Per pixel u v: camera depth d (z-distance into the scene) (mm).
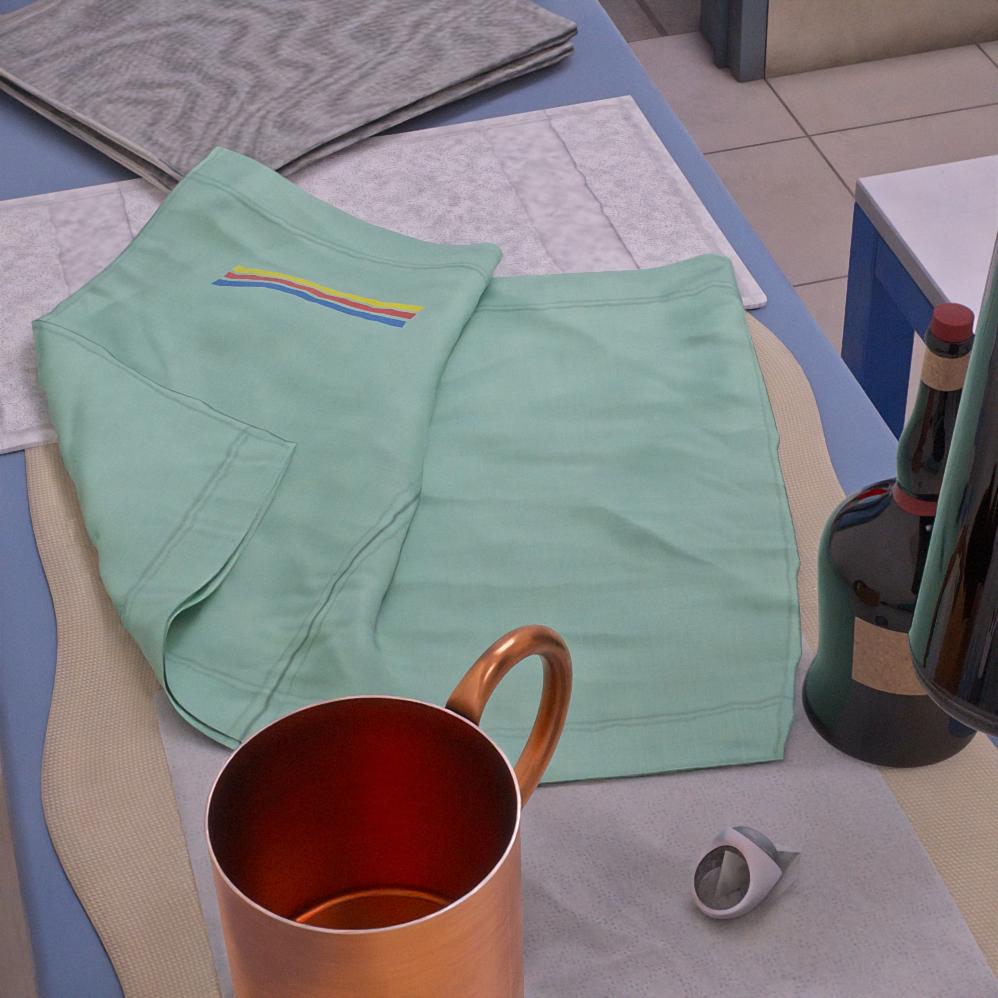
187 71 1093
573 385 911
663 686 776
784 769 748
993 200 1334
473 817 670
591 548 834
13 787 754
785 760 751
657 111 1082
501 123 1072
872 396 1426
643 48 2958
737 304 940
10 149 1072
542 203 1017
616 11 3039
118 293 967
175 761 758
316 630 789
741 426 886
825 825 728
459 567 828
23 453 892
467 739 649
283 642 796
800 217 2636
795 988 678
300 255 984
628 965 687
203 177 1005
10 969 947
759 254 985
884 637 709
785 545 832
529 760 702
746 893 704
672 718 764
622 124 1068
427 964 603
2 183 1048
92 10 1150
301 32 1119
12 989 933
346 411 881
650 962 688
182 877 720
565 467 871
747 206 2657
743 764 750
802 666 785
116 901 713
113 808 743
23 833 738
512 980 645
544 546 836
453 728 651
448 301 931
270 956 607
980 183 1348
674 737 756
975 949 687
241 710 773
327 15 1133
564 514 850
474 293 941
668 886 710
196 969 691
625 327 937
